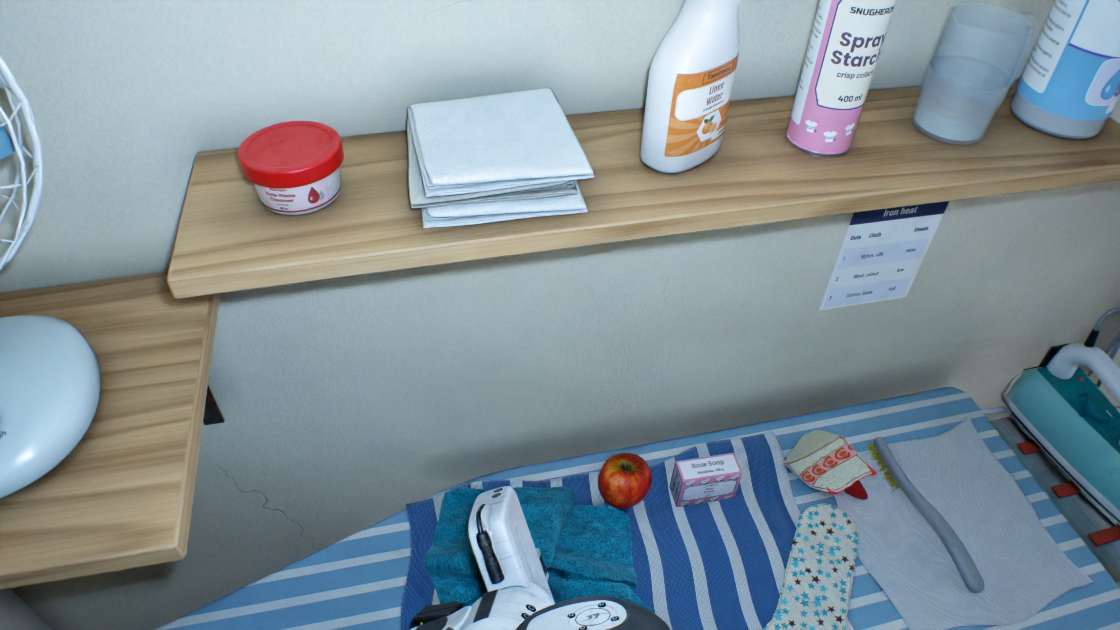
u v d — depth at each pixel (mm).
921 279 957
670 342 923
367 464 948
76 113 567
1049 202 913
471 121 586
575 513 922
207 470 885
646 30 635
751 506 940
